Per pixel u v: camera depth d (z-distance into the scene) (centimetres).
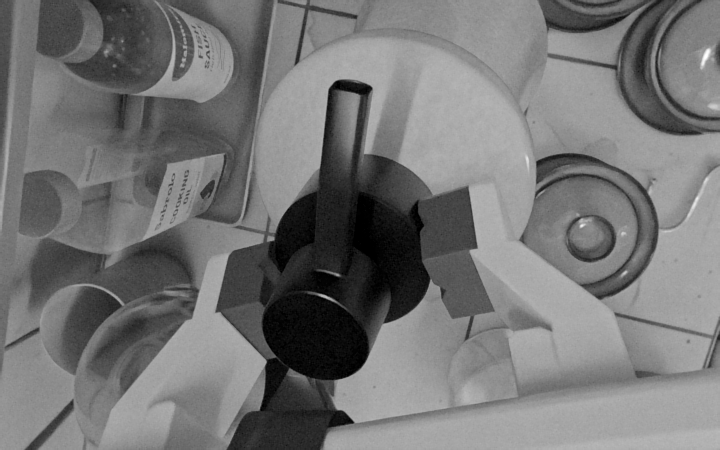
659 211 50.0
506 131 12.2
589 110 49.3
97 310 51.9
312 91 12.6
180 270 53.9
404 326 54.0
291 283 9.3
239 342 11.4
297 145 12.8
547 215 43.9
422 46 12.0
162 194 37.9
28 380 48.5
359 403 55.7
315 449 7.1
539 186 44.2
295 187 13.0
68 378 55.2
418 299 11.1
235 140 52.5
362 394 55.5
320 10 50.3
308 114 12.6
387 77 12.0
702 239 50.0
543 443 6.2
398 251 10.7
